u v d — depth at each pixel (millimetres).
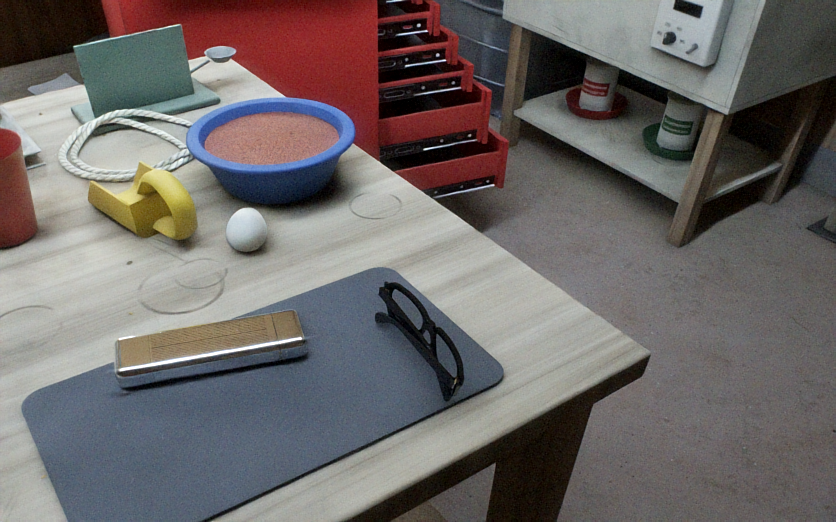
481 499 1496
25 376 664
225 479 577
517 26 2296
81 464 586
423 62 1665
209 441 606
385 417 627
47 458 590
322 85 1562
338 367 672
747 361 1802
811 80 1954
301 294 749
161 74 1036
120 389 648
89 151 975
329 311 730
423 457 601
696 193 2018
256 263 794
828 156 2342
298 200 888
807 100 2093
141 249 811
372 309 733
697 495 1505
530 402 647
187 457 593
